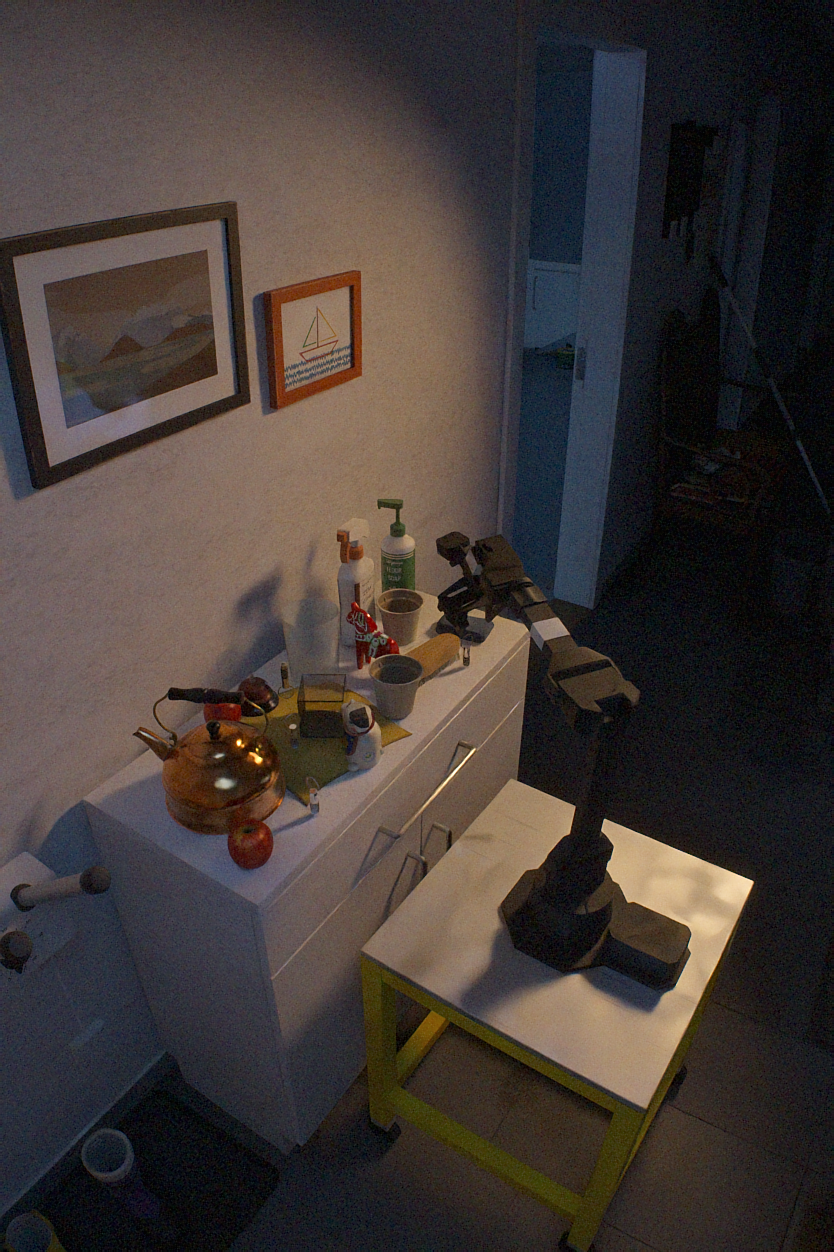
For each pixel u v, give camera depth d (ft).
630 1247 4.593
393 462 6.020
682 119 9.225
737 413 16.209
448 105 5.294
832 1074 5.495
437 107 5.200
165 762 4.123
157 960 4.721
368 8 4.365
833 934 6.553
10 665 3.730
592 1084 3.546
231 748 4.030
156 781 4.360
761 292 15.582
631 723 9.062
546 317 21.858
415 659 4.811
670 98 8.717
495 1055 5.810
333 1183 5.017
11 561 3.584
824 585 9.745
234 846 3.757
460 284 6.090
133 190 3.524
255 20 3.747
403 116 4.940
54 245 3.217
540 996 3.931
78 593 3.960
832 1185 4.801
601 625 10.770
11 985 3.856
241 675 5.230
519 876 4.591
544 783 8.286
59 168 3.184
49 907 3.955
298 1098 4.650
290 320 4.601
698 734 8.873
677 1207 4.789
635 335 9.748
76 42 3.035
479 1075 5.677
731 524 10.143
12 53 2.833
